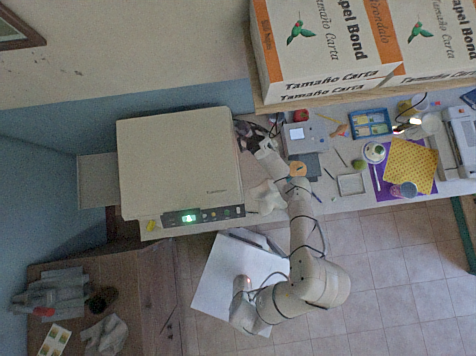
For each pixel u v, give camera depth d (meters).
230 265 1.035
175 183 0.802
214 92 0.888
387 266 1.756
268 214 1.075
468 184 1.092
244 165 1.111
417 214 1.815
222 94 0.913
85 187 0.953
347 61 0.426
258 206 1.081
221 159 0.815
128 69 0.679
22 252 1.019
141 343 0.976
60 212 1.268
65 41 0.544
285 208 1.077
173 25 0.543
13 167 1.033
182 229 1.067
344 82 0.472
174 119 0.838
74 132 1.085
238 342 1.680
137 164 0.813
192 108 1.003
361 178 1.092
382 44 0.431
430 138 1.109
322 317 1.703
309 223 0.551
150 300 1.139
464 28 0.493
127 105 0.895
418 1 0.504
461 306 1.710
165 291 1.375
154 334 1.130
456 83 0.530
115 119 1.006
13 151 1.043
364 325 1.694
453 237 1.787
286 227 1.804
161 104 0.925
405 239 1.786
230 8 0.517
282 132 1.086
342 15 0.441
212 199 0.793
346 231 1.797
